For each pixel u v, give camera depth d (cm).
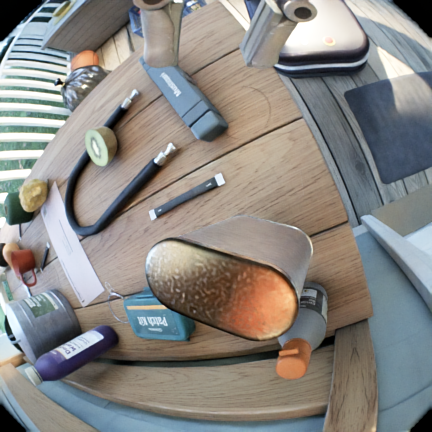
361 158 92.1
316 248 25.2
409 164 81.7
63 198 41.6
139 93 30.5
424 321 21.9
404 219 86.4
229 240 15.5
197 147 29.0
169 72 25.6
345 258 24.0
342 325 24.8
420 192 81.3
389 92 79.1
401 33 62.0
